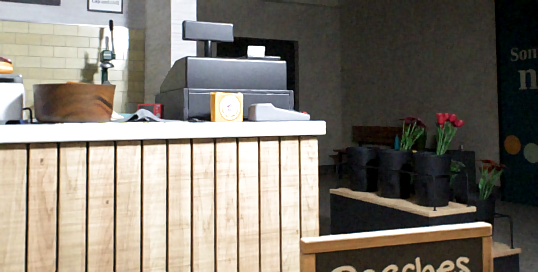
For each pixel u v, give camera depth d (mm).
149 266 1265
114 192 1254
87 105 1229
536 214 4738
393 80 7301
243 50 11108
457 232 347
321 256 317
